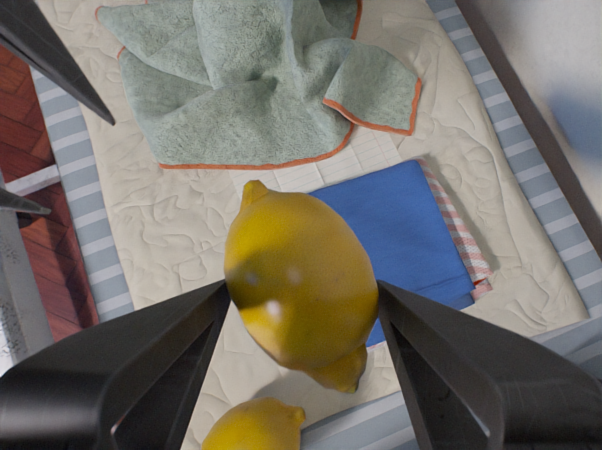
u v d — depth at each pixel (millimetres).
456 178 304
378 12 336
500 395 68
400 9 337
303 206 125
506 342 86
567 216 301
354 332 117
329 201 279
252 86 298
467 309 281
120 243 287
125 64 311
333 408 265
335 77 278
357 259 122
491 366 75
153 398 106
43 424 66
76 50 322
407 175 290
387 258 280
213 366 269
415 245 283
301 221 120
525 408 67
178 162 295
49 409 66
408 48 329
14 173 1219
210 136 294
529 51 331
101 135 306
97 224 292
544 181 307
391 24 334
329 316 114
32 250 1167
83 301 1136
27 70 1300
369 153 307
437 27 334
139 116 290
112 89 315
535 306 282
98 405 67
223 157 299
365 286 120
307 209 124
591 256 294
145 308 106
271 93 313
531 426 67
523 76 347
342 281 115
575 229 299
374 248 282
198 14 280
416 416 107
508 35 346
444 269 278
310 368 122
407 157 307
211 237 290
